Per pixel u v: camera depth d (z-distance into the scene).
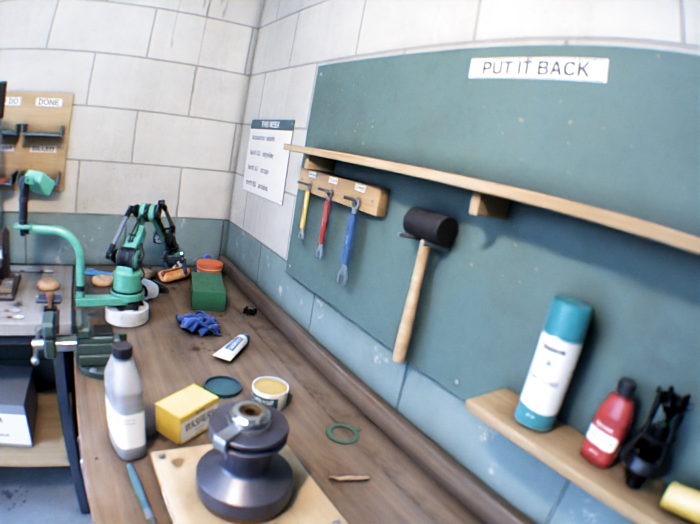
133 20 1.534
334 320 1.263
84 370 0.979
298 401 1.095
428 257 0.924
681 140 0.495
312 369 1.275
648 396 0.532
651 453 0.461
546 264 0.692
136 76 1.623
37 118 1.432
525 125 0.723
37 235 1.572
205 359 1.207
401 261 0.995
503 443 0.771
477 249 0.815
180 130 1.798
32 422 1.406
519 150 0.735
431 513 0.772
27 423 1.312
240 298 1.723
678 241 0.423
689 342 0.487
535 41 0.716
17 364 1.631
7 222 1.479
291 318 1.466
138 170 1.749
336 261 1.218
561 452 0.563
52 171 1.532
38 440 1.384
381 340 1.049
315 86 1.337
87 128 1.576
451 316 0.867
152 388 1.008
